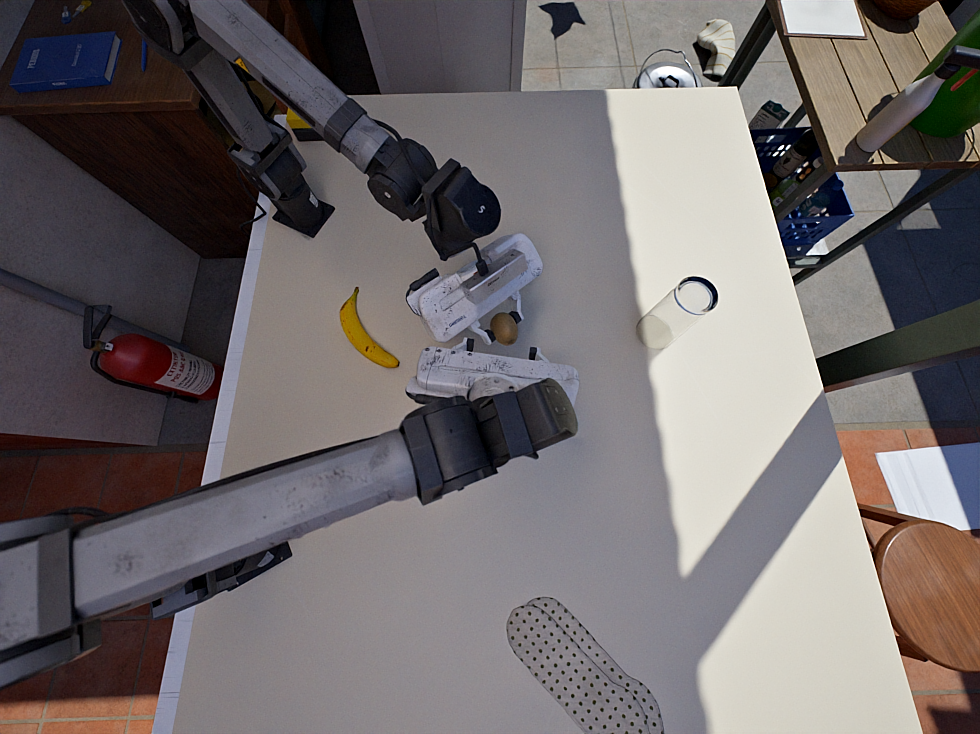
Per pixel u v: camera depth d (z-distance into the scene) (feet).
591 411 2.110
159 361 3.978
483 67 5.115
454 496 1.983
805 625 1.798
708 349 2.213
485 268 1.528
